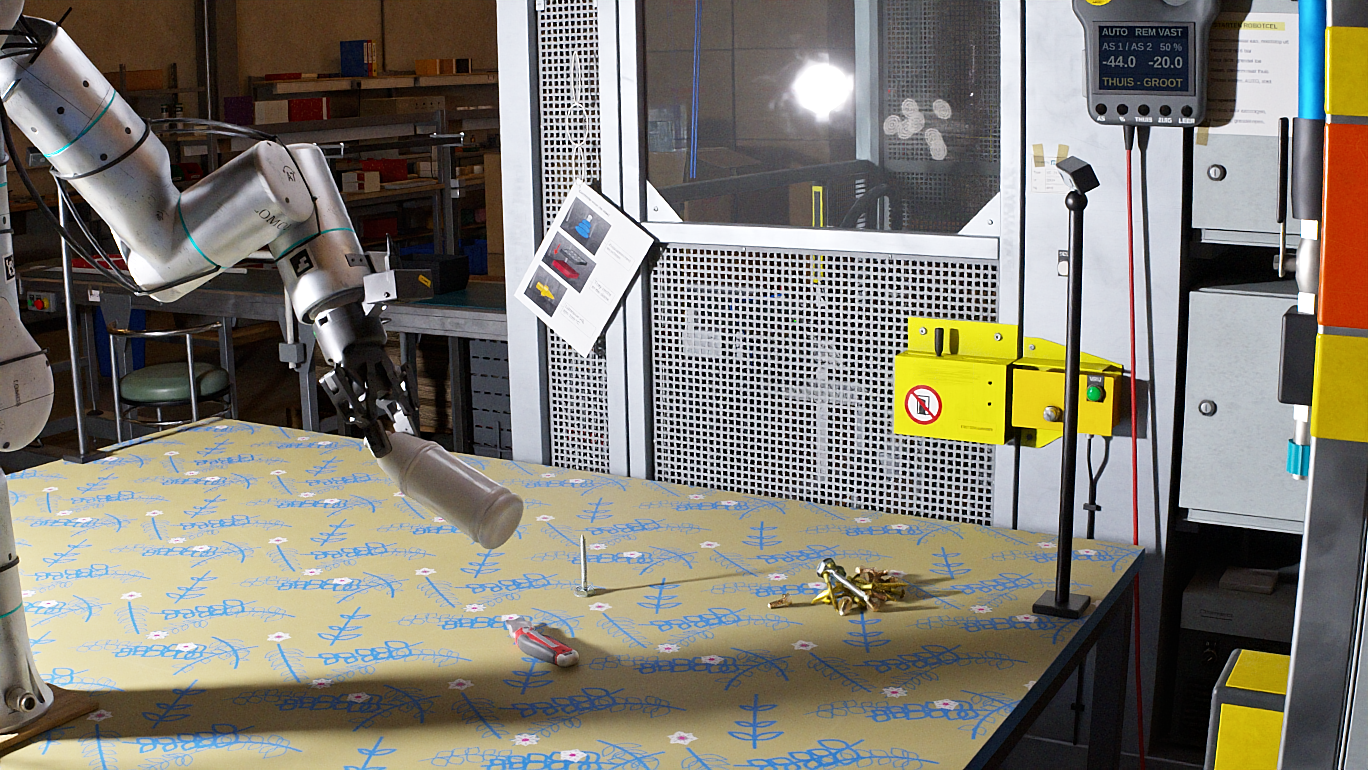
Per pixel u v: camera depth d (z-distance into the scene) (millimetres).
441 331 4455
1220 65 2314
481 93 14482
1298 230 2300
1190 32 2265
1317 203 891
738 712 1557
